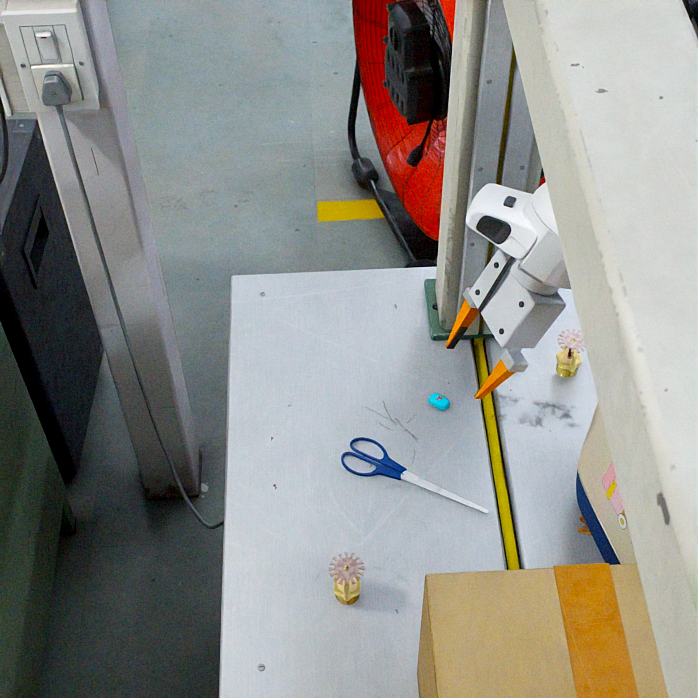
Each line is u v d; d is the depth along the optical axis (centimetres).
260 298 140.3
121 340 174.0
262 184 266.1
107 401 225.1
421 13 208.8
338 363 133.4
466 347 134.8
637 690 86.6
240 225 257.2
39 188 183.1
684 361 50.7
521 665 88.1
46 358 187.8
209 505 209.2
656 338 51.6
